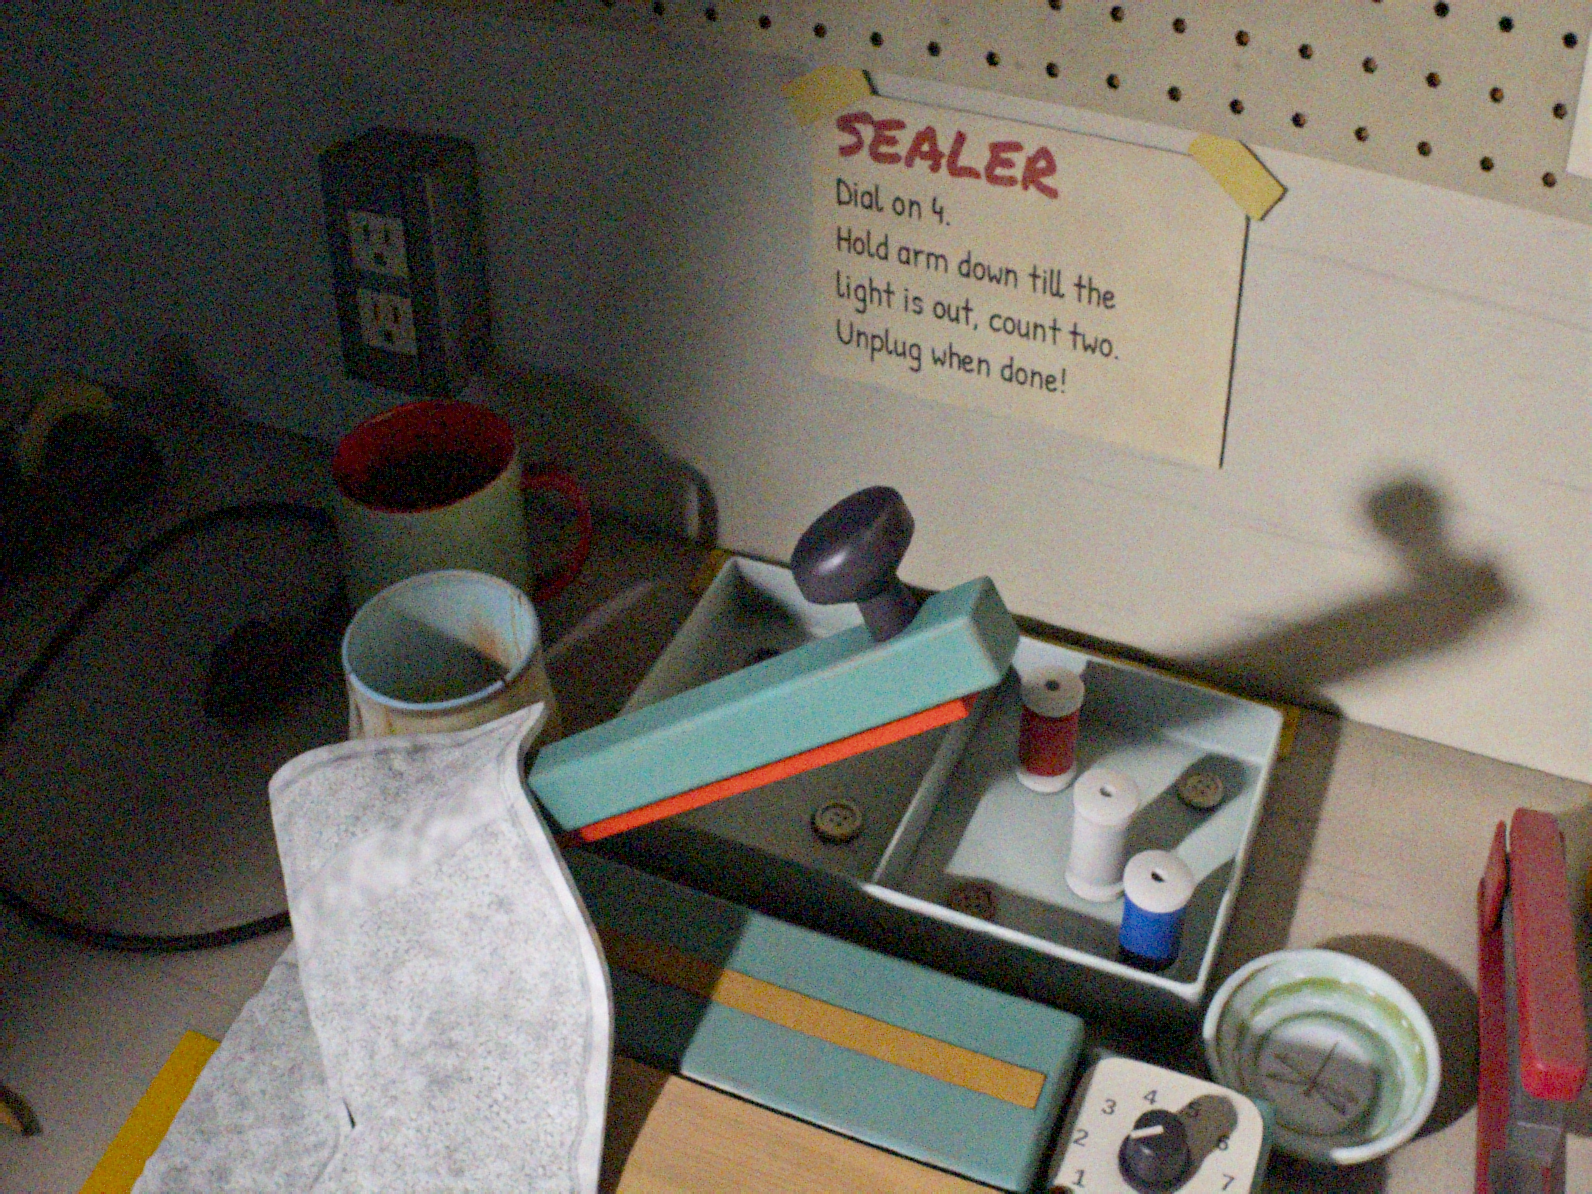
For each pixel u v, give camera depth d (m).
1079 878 0.743
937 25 0.707
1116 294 0.775
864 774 0.805
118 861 0.764
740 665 0.863
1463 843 0.769
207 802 0.794
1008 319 0.803
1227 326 0.761
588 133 0.847
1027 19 0.690
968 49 0.707
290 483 0.989
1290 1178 0.639
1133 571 0.846
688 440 0.915
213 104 0.932
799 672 0.536
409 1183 0.556
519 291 0.912
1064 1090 0.603
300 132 0.918
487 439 0.861
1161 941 0.694
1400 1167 0.640
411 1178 0.557
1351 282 0.730
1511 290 0.701
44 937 0.728
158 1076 0.673
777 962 0.642
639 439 0.928
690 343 0.885
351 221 0.869
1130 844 0.737
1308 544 0.800
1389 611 0.799
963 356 0.822
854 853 0.768
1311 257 0.733
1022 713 0.787
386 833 0.625
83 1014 0.696
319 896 0.634
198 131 0.946
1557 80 0.613
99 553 0.941
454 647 0.783
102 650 0.877
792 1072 0.605
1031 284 0.790
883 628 0.514
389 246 0.868
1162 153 0.734
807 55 0.737
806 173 0.812
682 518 0.942
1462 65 0.626
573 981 0.600
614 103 0.833
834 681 0.527
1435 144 0.646
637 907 0.663
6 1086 0.665
